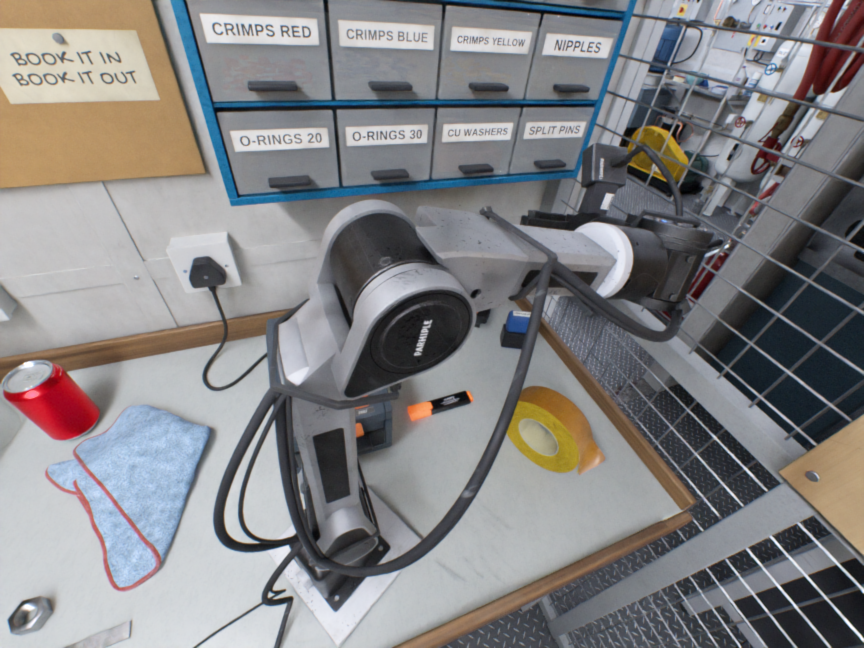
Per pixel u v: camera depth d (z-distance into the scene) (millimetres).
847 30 1066
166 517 465
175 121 469
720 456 1593
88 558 440
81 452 513
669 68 497
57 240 519
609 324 2190
